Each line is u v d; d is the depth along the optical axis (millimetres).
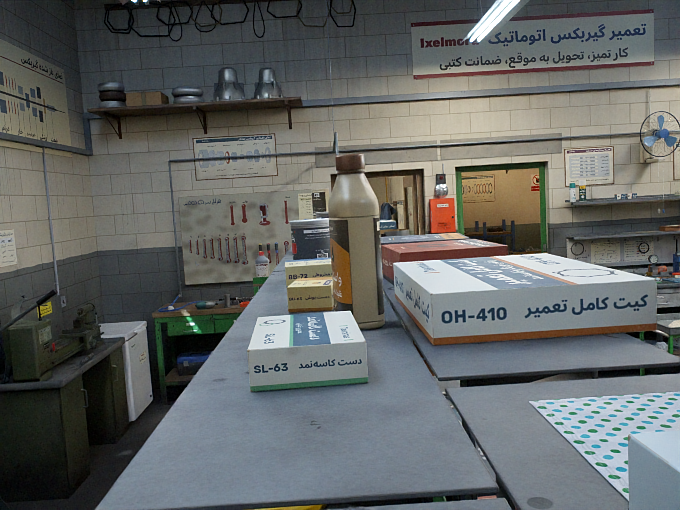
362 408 506
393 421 473
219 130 6078
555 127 6134
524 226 10594
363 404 516
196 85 6034
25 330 3863
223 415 509
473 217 10564
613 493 344
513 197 10544
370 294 795
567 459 390
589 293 700
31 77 4968
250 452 430
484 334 700
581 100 6114
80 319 4698
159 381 6302
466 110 6103
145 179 6110
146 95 5637
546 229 6336
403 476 380
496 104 6103
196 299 6230
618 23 6042
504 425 452
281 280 1359
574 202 5962
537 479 365
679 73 6106
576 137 6110
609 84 6055
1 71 4505
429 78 6060
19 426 3940
